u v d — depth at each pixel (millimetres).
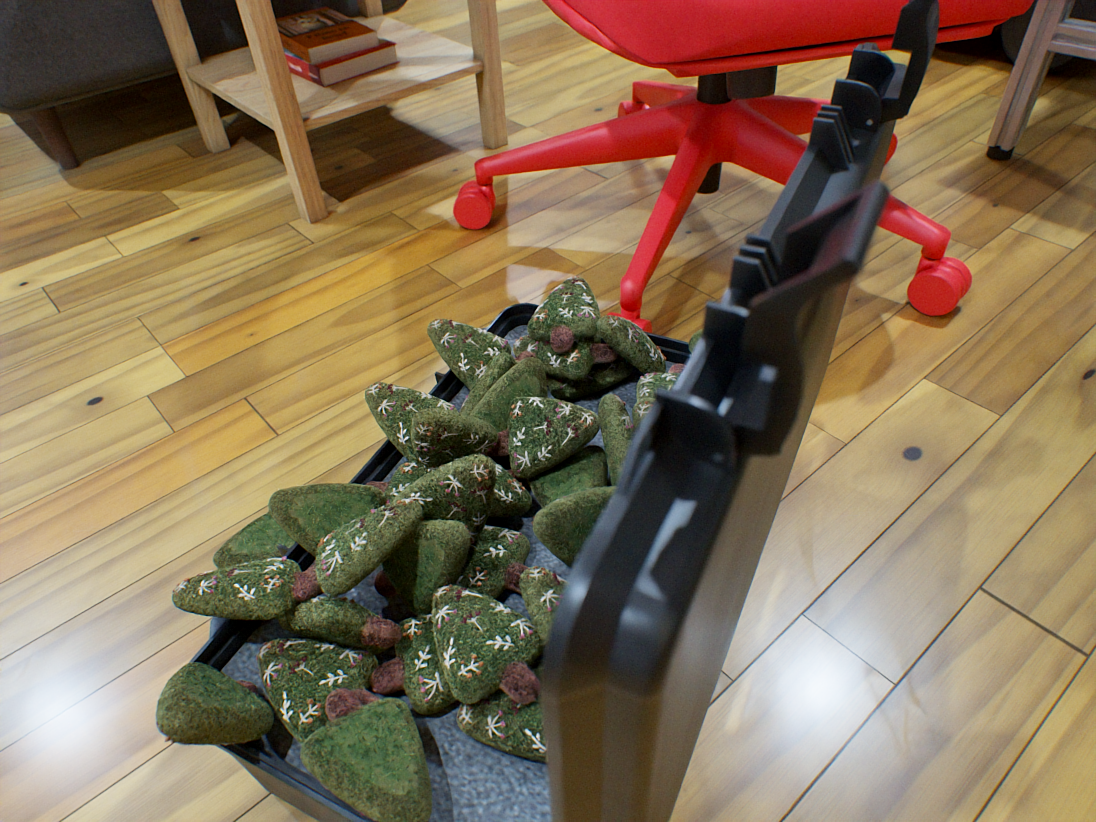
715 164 1124
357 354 1008
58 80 1347
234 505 824
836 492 796
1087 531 746
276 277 1158
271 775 469
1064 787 578
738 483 247
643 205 1266
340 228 1259
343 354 1010
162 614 728
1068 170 1278
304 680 503
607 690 218
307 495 584
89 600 744
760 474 317
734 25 703
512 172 1174
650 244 942
